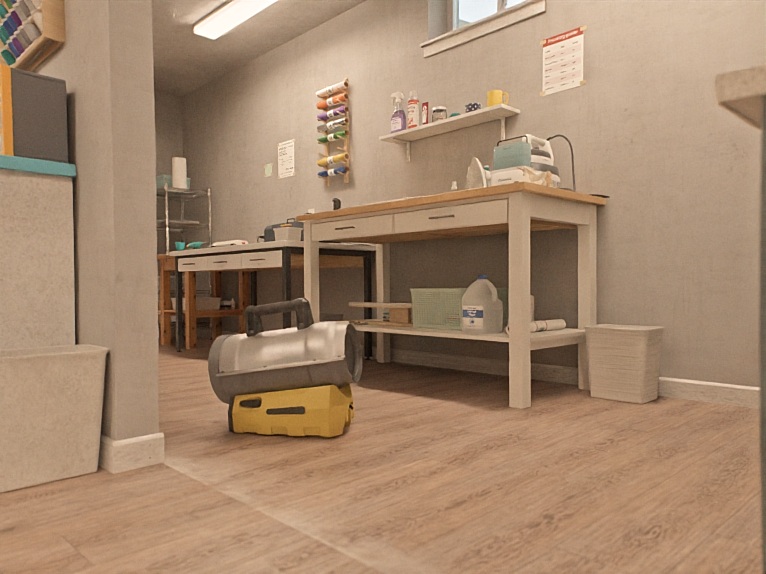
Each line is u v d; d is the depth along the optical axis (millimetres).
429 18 3556
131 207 1603
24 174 1676
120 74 1584
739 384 2394
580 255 2759
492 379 3054
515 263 2344
